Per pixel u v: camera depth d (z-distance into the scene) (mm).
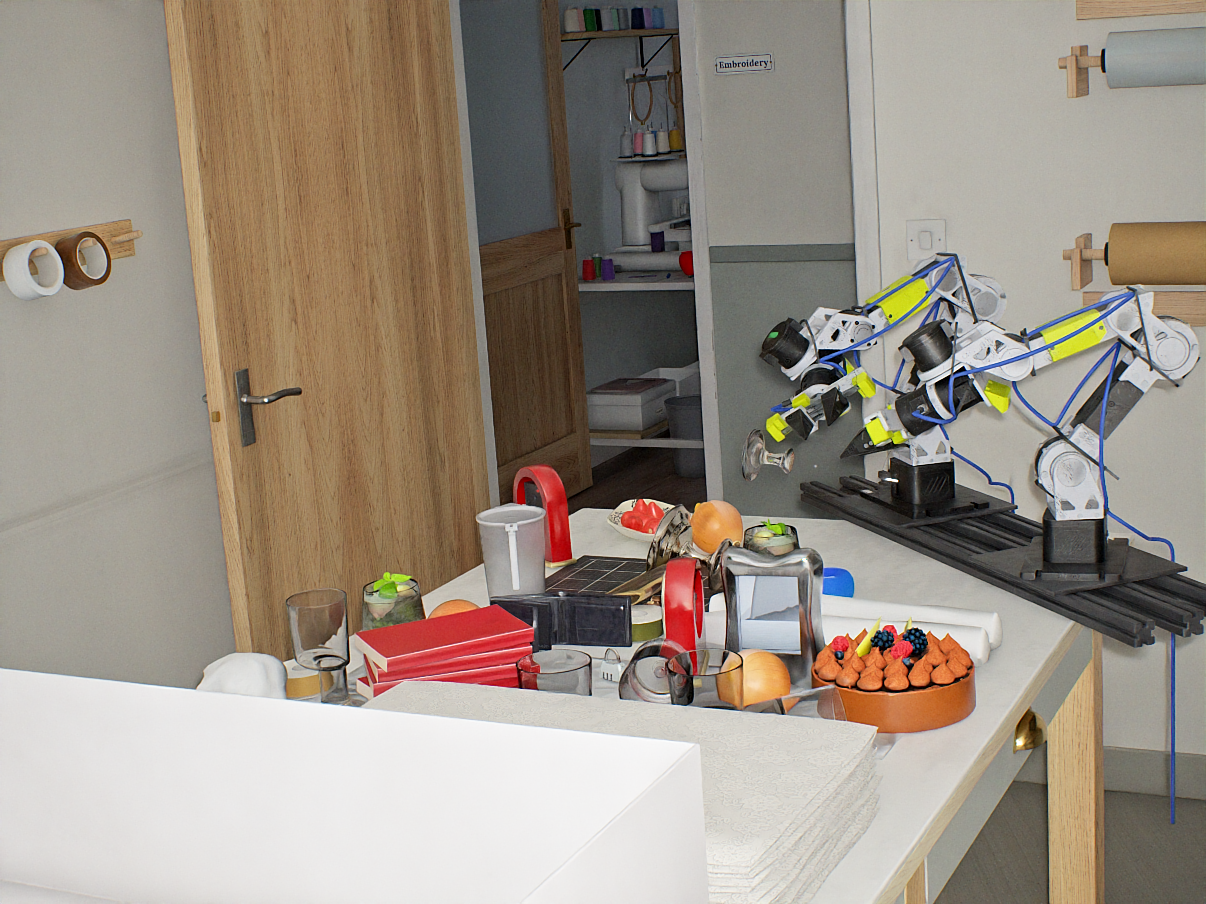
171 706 1639
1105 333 2378
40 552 3413
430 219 4297
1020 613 2393
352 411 4031
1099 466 2383
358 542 4066
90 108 3497
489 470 4647
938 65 3886
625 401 7314
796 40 5369
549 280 6915
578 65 7410
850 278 5455
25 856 1761
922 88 3911
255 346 3712
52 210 3415
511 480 6668
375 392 4110
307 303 3868
